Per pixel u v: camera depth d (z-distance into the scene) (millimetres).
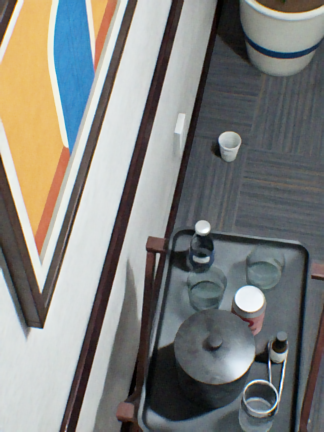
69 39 1169
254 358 1834
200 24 2841
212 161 3042
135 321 2411
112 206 1764
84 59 1271
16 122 993
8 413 1220
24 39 976
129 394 2515
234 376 1660
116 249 1808
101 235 1695
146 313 2080
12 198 982
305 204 2949
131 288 2227
